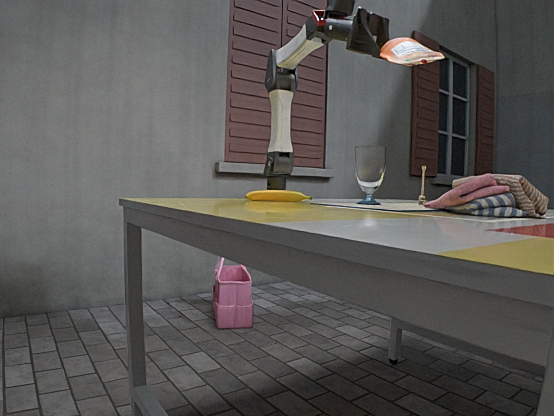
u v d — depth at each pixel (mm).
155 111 2523
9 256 2078
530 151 5004
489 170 5250
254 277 3110
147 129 2504
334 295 372
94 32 2232
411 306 300
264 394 1470
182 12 2551
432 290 284
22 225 2109
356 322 2323
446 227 474
